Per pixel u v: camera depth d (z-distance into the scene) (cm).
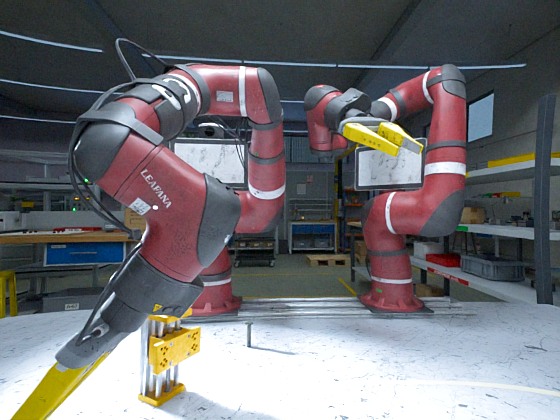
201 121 1053.7
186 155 106.4
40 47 637.0
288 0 459.7
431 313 107.0
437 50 604.4
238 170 107.4
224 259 106.4
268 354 79.2
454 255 279.0
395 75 708.7
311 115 84.8
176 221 38.1
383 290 109.1
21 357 84.3
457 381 69.3
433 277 527.1
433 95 97.7
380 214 101.5
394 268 108.1
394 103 105.0
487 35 566.0
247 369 72.1
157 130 45.1
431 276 534.5
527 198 569.9
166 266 38.5
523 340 92.9
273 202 92.5
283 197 95.3
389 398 62.2
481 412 60.5
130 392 64.8
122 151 35.3
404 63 527.4
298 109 940.7
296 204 804.4
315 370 71.8
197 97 62.5
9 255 524.7
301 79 726.5
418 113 987.8
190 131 1054.9
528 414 62.2
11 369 79.4
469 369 74.6
